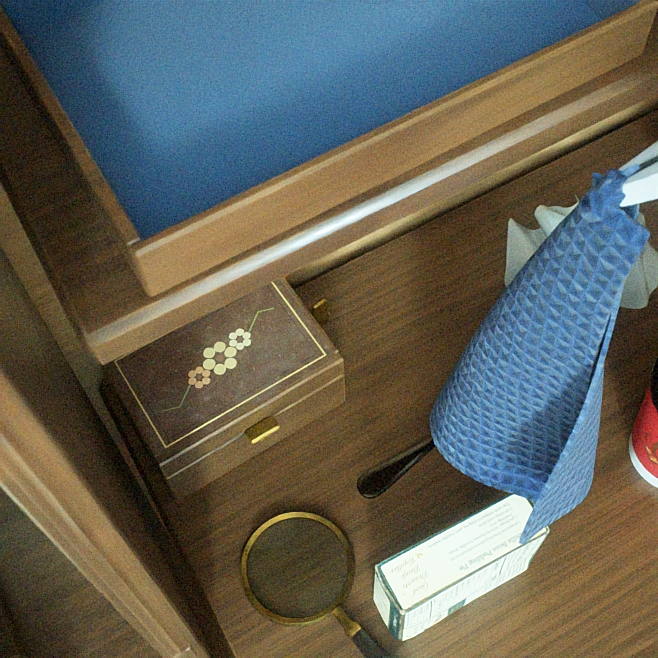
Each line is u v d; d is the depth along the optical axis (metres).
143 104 0.407
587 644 0.626
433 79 0.408
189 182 0.384
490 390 0.546
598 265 0.415
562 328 0.463
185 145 0.394
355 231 0.389
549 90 0.399
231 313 0.679
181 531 0.677
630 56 0.414
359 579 0.654
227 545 0.670
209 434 0.630
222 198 0.379
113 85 0.414
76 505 0.345
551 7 0.429
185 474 0.652
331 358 0.656
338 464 0.699
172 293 0.363
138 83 0.414
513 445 0.573
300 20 0.431
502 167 0.410
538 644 0.627
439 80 0.408
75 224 0.382
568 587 0.646
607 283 0.417
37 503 0.328
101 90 0.412
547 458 0.566
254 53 0.421
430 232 0.806
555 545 0.661
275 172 0.385
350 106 0.402
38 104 0.403
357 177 0.373
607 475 0.687
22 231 0.588
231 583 0.656
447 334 0.753
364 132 0.394
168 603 0.482
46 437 0.299
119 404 0.732
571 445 0.482
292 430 0.699
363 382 0.734
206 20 0.433
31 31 0.434
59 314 0.671
